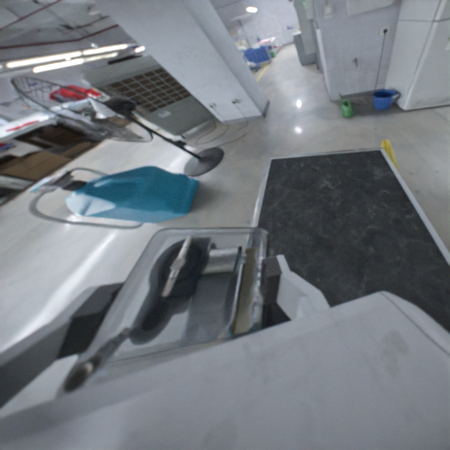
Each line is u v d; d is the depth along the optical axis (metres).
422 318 0.065
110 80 1.665
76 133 4.076
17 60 2.597
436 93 1.530
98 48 3.628
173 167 1.940
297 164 0.509
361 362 0.051
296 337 0.055
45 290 1.102
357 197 0.379
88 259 1.216
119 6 1.307
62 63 4.211
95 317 0.063
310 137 1.788
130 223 1.401
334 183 0.423
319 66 3.582
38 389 0.741
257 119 2.451
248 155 1.787
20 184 2.364
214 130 2.495
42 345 0.054
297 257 0.311
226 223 1.190
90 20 8.196
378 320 0.064
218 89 1.994
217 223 1.207
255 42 9.613
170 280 0.078
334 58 1.826
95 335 0.064
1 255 1.450
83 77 1.551
